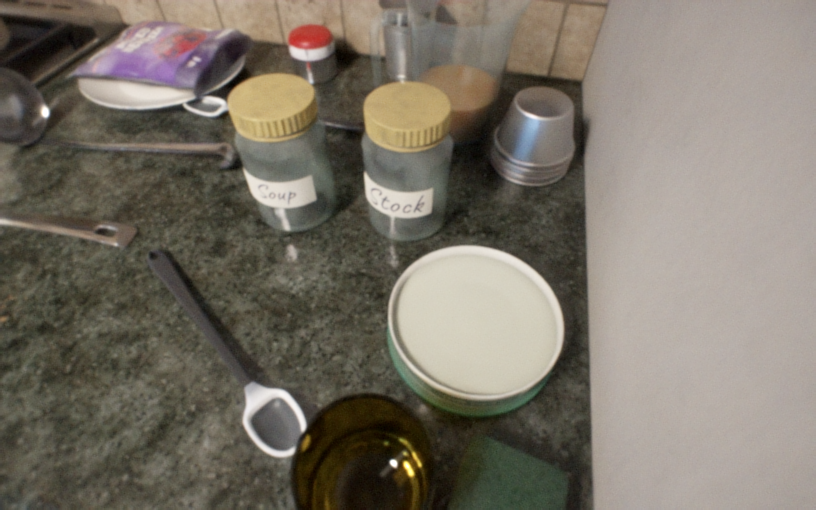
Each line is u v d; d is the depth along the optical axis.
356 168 0.516
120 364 0.360
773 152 0.177
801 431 0.138
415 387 0.340
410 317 0.358
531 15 0.587
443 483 0.305
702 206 0.226
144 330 0.379
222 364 0.360
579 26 0.583
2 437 0.323
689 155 0.252
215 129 0.563
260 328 0.381
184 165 0.518
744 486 0.159
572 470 0.311
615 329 0.319
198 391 0.346
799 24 0.176
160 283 0.411
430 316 0.361
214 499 0.298
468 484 0.276
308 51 0.594
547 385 0.350
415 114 0.360
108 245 0.440
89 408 0.337
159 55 0.574
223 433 0.326
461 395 0.309
